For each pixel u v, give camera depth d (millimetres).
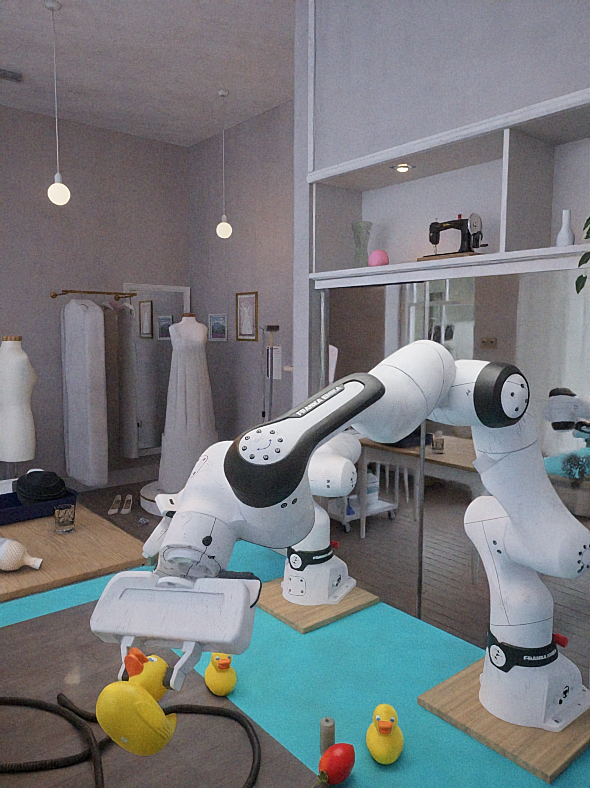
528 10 2074
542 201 2369
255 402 5678
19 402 3661
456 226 2553
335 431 757
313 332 3083
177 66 4408
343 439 1735
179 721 1113
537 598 1084
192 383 5246
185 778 971
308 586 1555
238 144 5643
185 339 5210
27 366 3639
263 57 4258
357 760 1014
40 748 1039
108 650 1359
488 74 2204
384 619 1511
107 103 5131
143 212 6086
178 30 3880
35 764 985
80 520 2599
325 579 1557
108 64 4379
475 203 2688
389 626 1476
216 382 6186
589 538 1014
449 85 2335
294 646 1380
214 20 3753
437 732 1086
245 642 652
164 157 6188
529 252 2124
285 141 5116
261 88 4802
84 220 5710
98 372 5213
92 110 5295
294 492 713
